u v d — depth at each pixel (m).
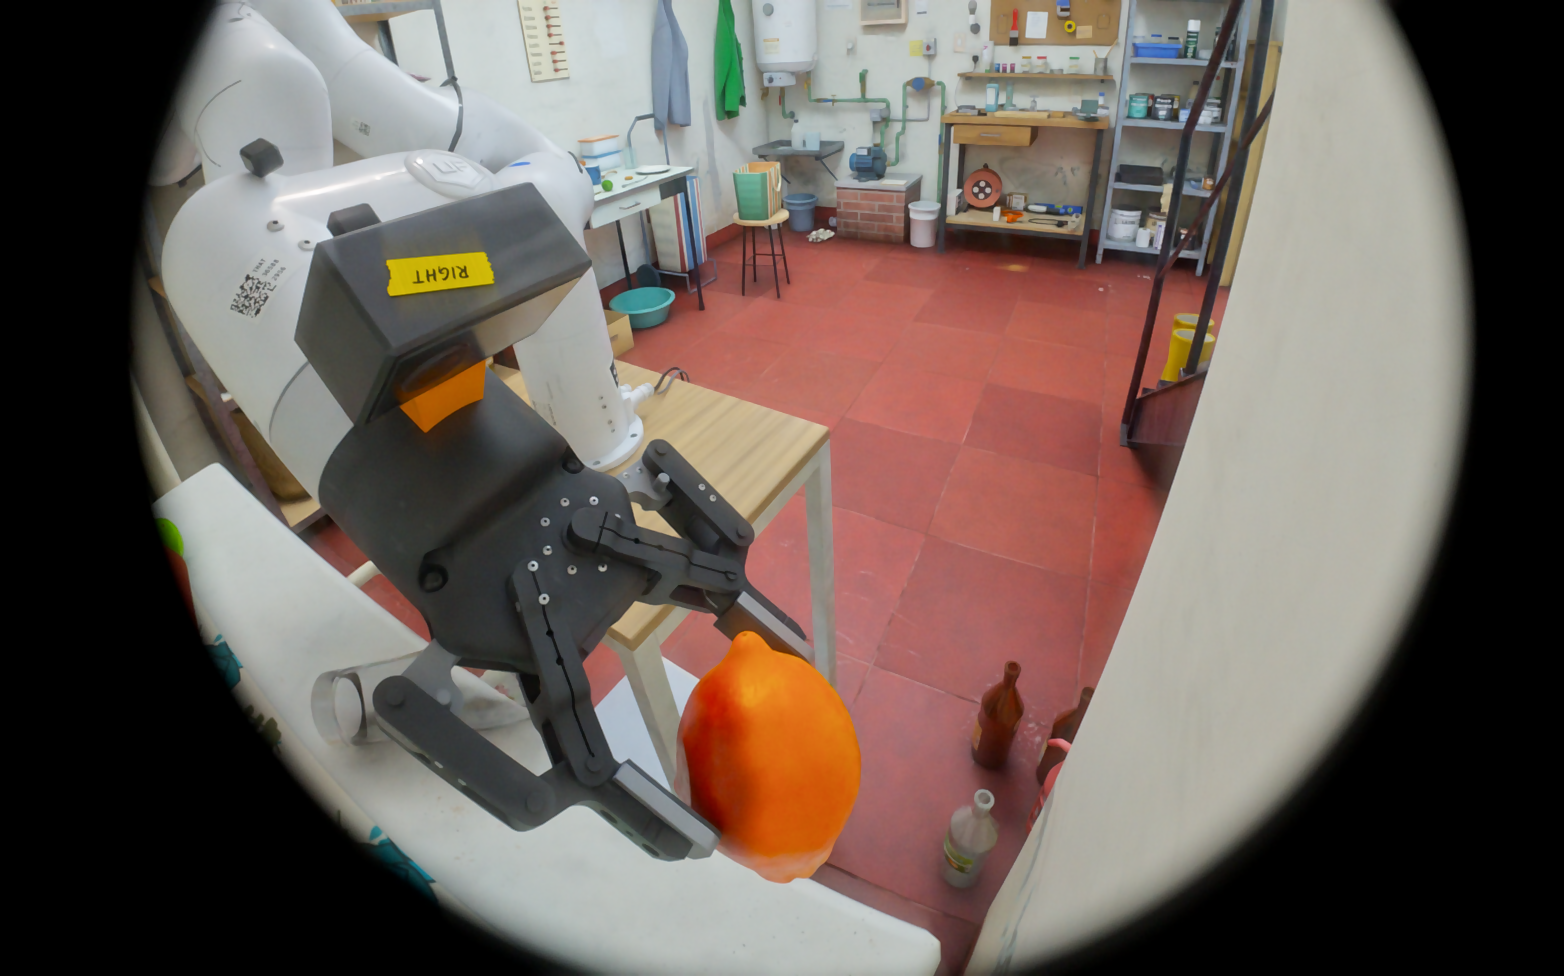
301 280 0.183
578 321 0.559
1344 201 0.174
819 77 4.199
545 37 2.603
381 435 0.169
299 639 0.445
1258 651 0.178
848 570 1.569
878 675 1.291
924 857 0.947
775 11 3.678
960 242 4.007
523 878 0.298
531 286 0.153
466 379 0.180
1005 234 4.082
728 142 4.107
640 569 0.205
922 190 4.216
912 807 1.030
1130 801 0.275
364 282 0.122
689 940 0.272
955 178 4.074
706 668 1.325
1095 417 2.127
